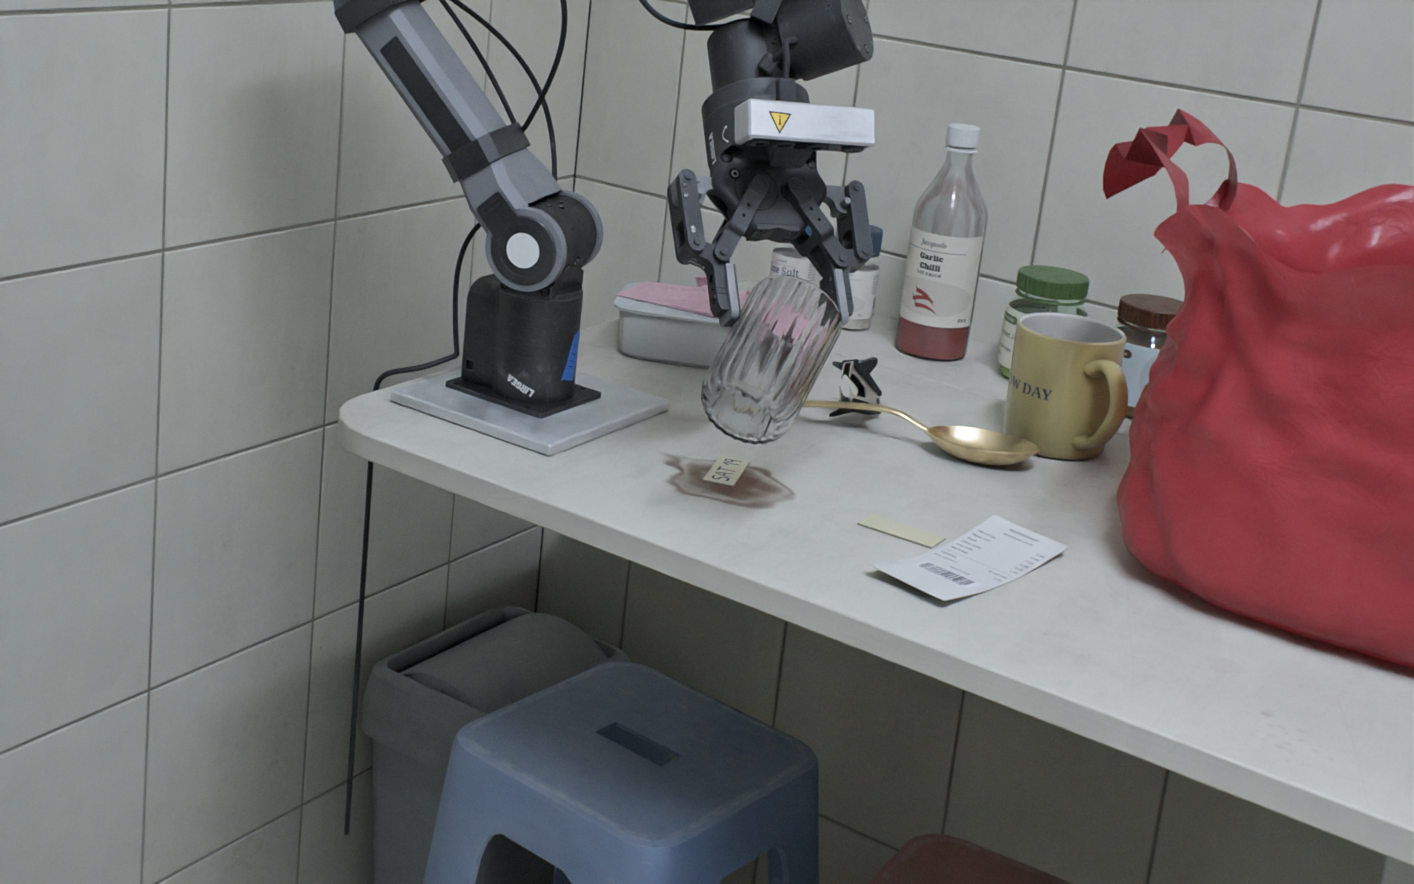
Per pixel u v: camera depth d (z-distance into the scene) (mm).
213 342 1589
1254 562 1124
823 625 1119
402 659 1854
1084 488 1357
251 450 1660
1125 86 1595
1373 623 1092
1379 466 1073
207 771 1714
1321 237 1298
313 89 1616
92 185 1445
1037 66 1639
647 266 1926
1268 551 1118
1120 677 1062
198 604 1651
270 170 1596
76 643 1545
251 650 1723
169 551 1606
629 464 1316
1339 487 1094
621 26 1895
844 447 1393
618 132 1920
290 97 1595
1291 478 1106
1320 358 1092
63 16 1386
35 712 1527
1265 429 1115
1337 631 1104
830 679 1877
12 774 1523
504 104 1407
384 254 1743
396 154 1724
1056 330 1458
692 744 1523
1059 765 1741
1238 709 1038
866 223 1253
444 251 1815
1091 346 1381
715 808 1432
